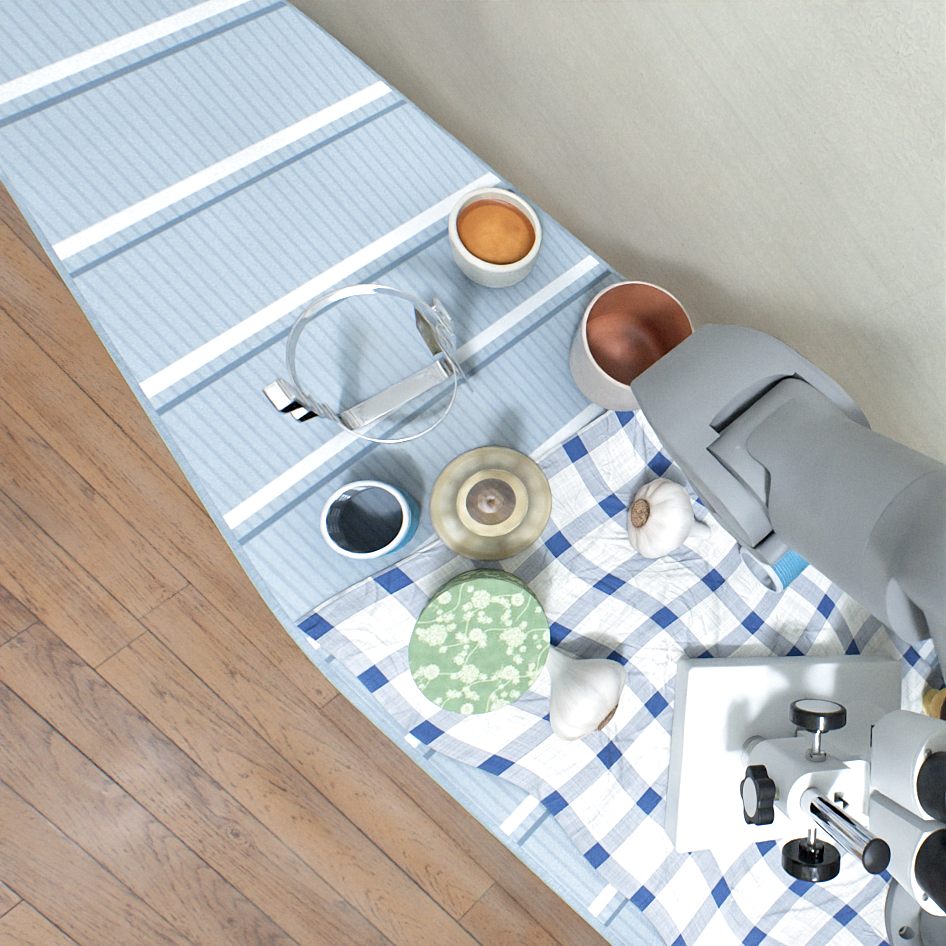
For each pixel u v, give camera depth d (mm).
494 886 1221
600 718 446
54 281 1066
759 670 518
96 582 1045
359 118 477
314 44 470
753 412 321
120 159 418
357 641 439
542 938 1243
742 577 555
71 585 1033
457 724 457
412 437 416
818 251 507
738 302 647
